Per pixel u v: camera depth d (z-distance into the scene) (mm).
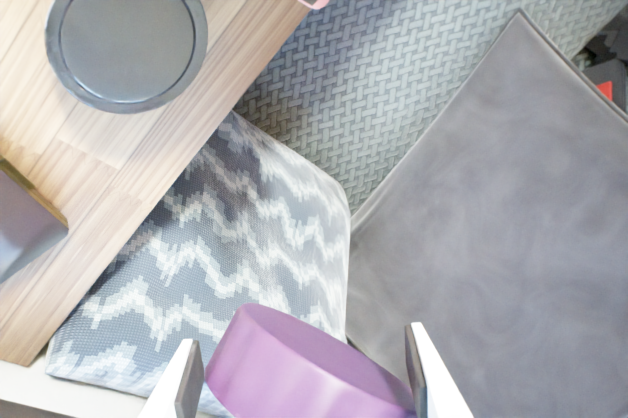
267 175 675
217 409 586
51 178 413
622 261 699
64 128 395
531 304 754
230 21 383
